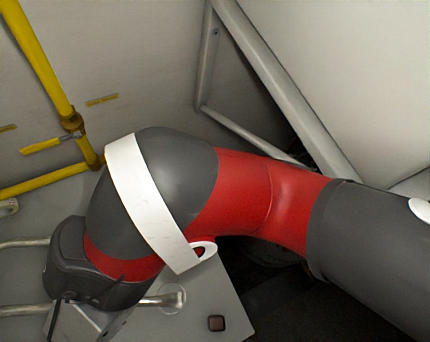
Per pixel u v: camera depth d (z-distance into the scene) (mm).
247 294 1289
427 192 323
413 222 195
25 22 281
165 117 706
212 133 900
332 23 265
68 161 679
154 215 209
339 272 226
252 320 1248
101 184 232
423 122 222
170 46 518
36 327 549
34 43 301
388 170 266
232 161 264
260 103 873
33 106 494
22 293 568
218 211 243
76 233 274
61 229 273
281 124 1103
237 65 657
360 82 260
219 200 240
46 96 488
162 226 215
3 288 568
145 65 531
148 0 423
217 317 584
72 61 453
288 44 328
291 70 340
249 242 1058
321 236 239
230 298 611
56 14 381
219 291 614
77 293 271
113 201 219
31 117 513
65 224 280
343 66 271
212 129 877
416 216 201
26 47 300
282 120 1072
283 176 289
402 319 189
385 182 275
